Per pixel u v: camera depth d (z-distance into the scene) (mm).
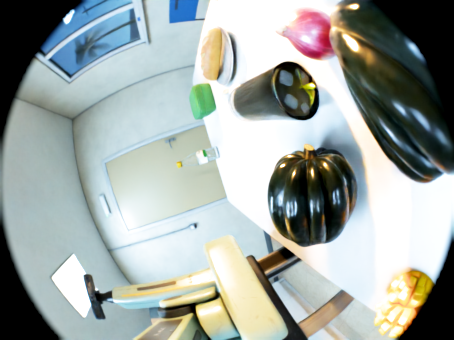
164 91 1916
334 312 312
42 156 772
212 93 578
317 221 127
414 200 65
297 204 134
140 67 1446
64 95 865
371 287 119
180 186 2134
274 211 168
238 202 776
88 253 1333
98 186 1785
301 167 138
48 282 380
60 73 531
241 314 230
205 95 568
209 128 848
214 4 233
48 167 896
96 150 1722
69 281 688
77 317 464
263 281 484
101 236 1838
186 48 1449
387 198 105
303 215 136
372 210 131
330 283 1170
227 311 266
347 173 124
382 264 107
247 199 624
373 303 103
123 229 1950
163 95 1922
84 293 815
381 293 94
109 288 1382
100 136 1718
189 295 313
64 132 1275
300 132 232
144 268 2077
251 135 408
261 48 213
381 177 111
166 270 2180
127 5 380
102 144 1745
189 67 1954
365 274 138
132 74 1506
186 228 2185
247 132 424
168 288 426
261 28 178
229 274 315
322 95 157
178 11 518
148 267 2095
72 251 1011
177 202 2144
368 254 137
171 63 1690
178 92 1974
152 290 415
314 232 135
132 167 1927
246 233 2459
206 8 780
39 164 712
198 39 1324
